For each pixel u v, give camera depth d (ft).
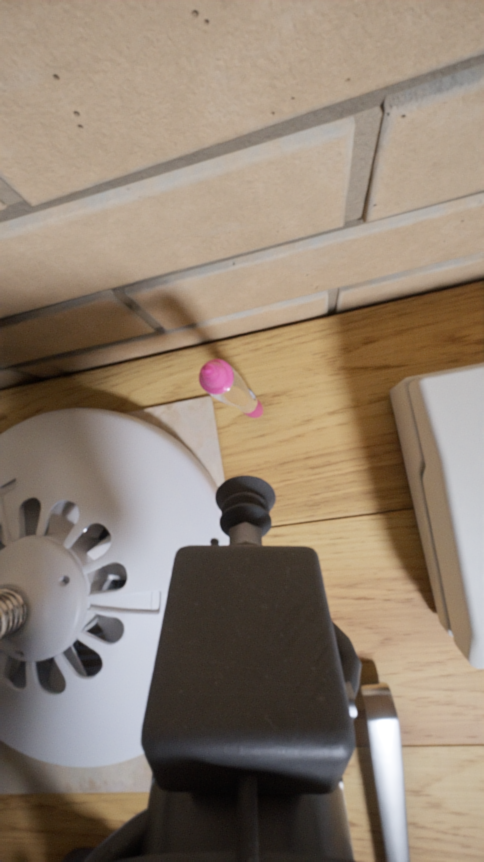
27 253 0.516
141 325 0.816
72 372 1.049
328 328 0.895
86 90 0.320
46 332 0.773
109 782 0.893
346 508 0.852
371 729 0.738
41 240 0.494
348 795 0.802
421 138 0.427
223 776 0.182
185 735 0.170
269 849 0.186
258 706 0.178
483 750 0.761
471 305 0.837
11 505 0.847
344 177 0.472
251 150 0.420
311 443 0.880
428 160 0.462
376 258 0.688
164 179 0.437
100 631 0.930
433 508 0.670
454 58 0.346
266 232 0.557
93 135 0.360
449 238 0.661
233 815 0.196
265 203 0.494
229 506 0.450
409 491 0.829
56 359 0.937
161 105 0.342
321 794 0.197
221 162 0.426
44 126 0.345
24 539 0.783
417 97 0.381
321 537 0.857
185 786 0.192
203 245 0.563
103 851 0.215
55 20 0.271
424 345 0.849
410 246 0.666
